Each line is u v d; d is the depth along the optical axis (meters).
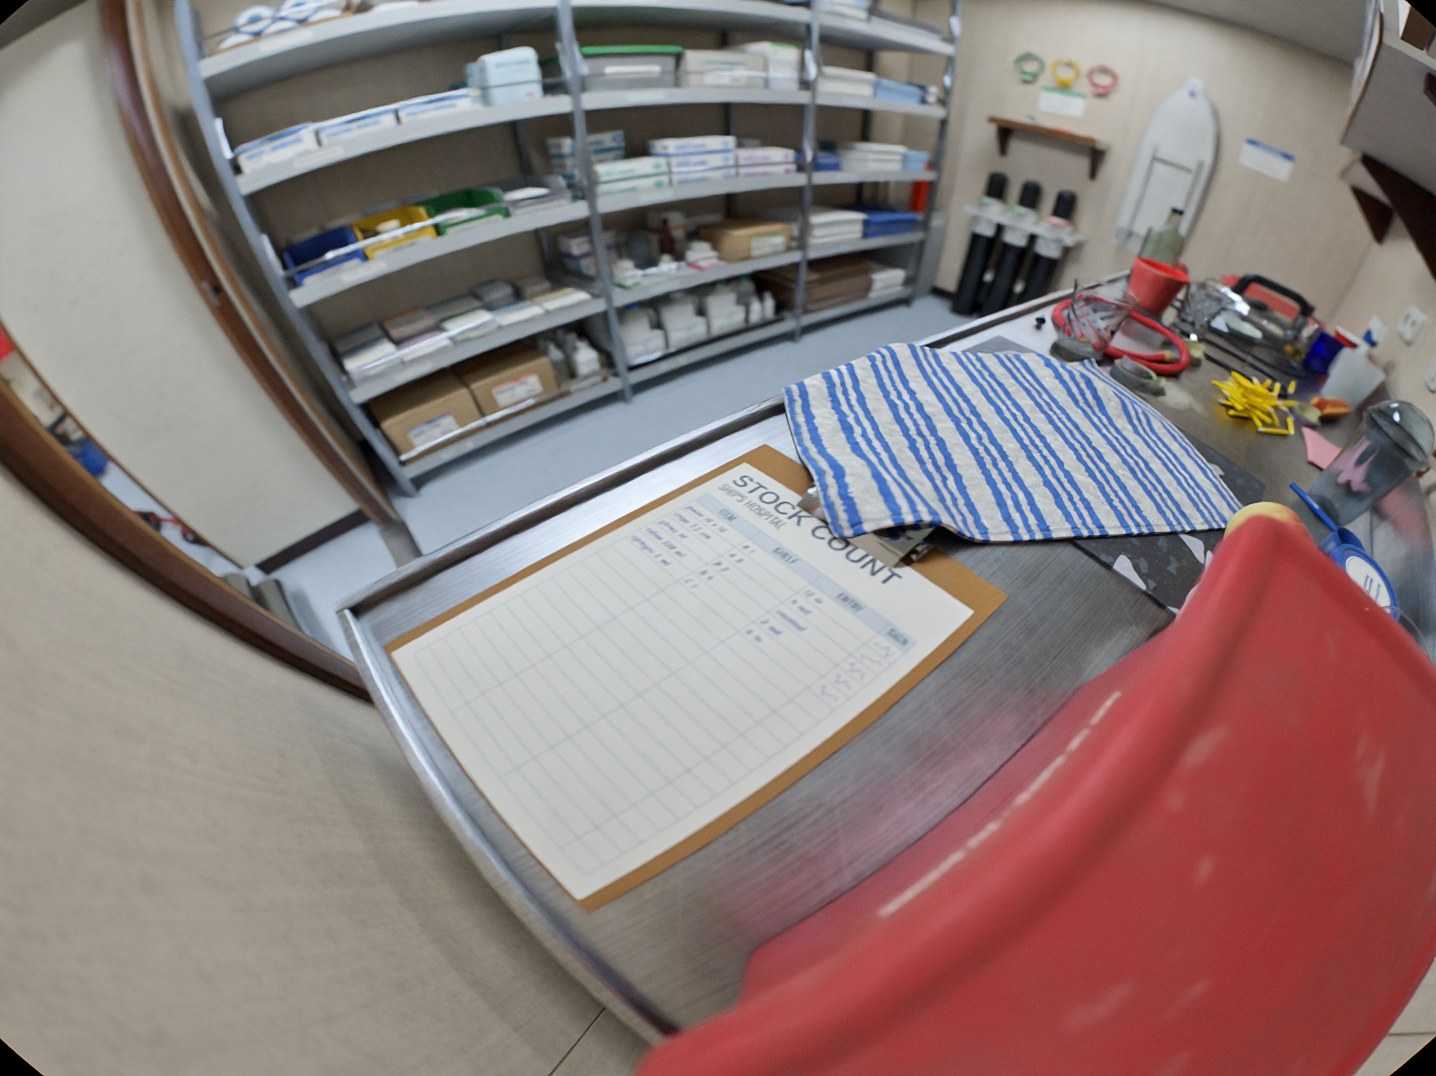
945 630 0.306
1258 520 0.154
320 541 1.492
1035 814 0.102
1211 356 0.582
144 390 0.801
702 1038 0.068
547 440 1.817
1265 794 0.088
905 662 0.293
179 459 0.983
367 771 0.325
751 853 0.224
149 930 0.062
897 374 0.488
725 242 1.713
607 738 0.266
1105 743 0.110
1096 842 0.088
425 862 0.282
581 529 0.372
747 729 0.269
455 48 0.840
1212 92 0.781
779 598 0.325
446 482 1.689
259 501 1.245
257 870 0.142
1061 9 0.867
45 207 0.310
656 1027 0.147
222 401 0.982
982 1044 0.057
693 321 1.897
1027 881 0.084
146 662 0.173
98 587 0.162
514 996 0.199
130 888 0.071
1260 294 1.066
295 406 1.087
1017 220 1.843
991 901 0.082
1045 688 0.277
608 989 0.162
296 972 0.102
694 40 1.165
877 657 0.296
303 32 0.404
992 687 0.281
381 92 0.853
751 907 0.203
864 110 1.786
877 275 2.313
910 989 0.069
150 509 1.688
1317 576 0.136
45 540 0.131
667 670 0.294
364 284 1.350
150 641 0.186
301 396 1.080
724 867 0.219
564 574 0.342
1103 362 0.544
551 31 0.928
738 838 0.230
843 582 0.332
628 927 0.195
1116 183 1.462
